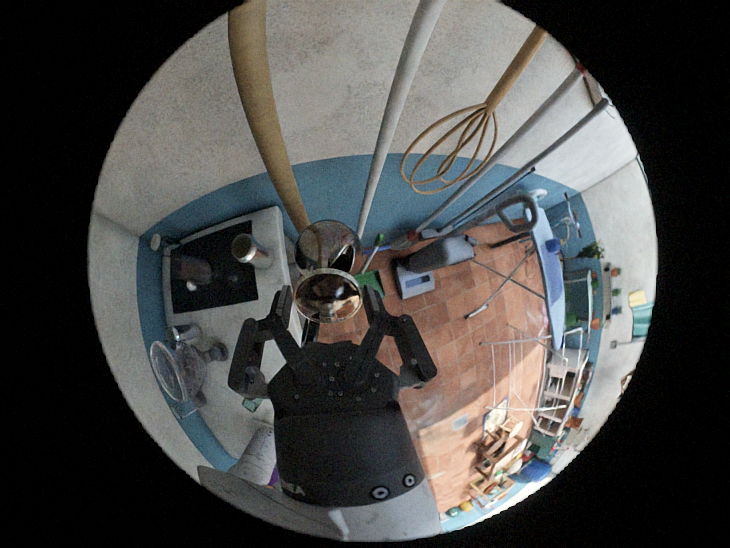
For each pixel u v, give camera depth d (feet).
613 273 1.913
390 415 0.188
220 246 1.276
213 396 0.886
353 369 0.279
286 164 0.572
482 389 4.120
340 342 0.359
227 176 0.897
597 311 2.816
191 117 0.326
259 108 0.303
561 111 0.494
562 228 4.930
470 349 4.370
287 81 0.470
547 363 4.675
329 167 1.267
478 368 4.272
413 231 2.961
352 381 0.257
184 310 1.036
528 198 1.177
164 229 0.893
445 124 0.996
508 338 4.698
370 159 1.300
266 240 1.390
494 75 0.471
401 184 1.821
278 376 0.253
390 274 4.445
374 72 0.545
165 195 0.615
